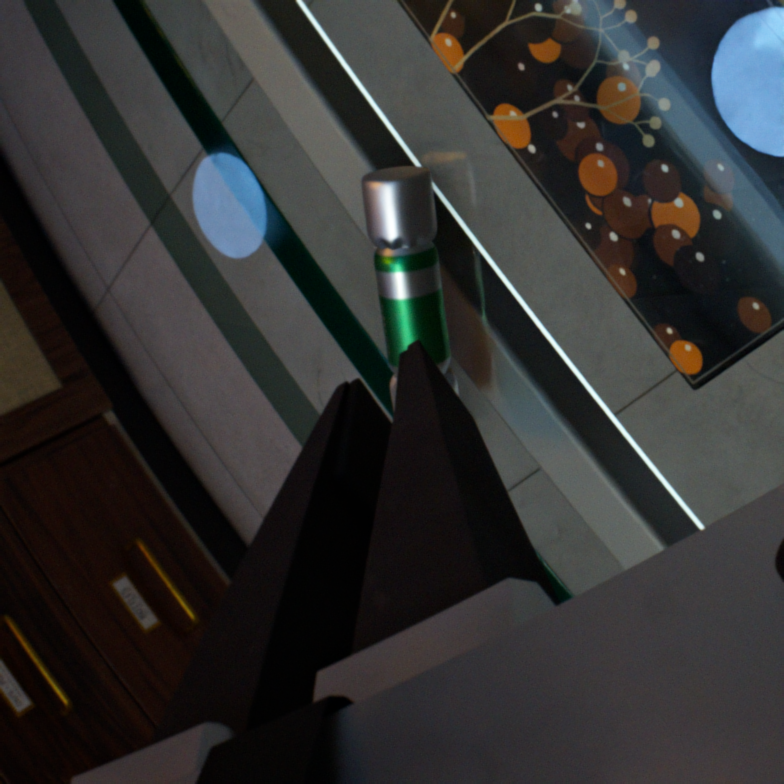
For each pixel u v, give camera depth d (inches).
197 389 61.80
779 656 2.01
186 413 62.85
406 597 3.77
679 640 2.19
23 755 42.04
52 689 45.79
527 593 3.16
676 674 2.10
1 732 41.93
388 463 5.09
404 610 3.68
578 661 2.28
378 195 8.03
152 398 64.03
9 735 42.17
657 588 2.39
